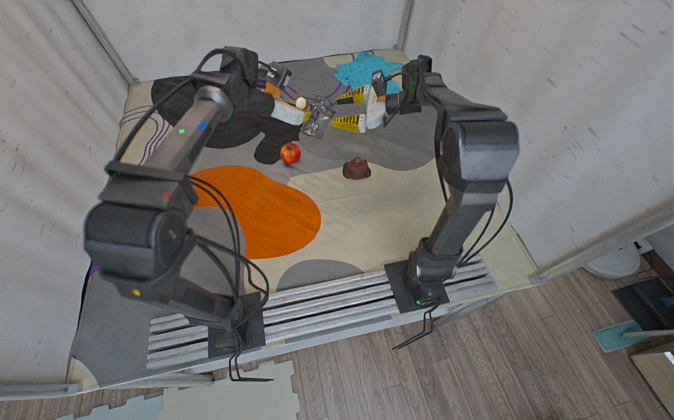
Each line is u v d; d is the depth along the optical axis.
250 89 0.530
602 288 1.533
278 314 0.680
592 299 1.504
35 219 0.640
